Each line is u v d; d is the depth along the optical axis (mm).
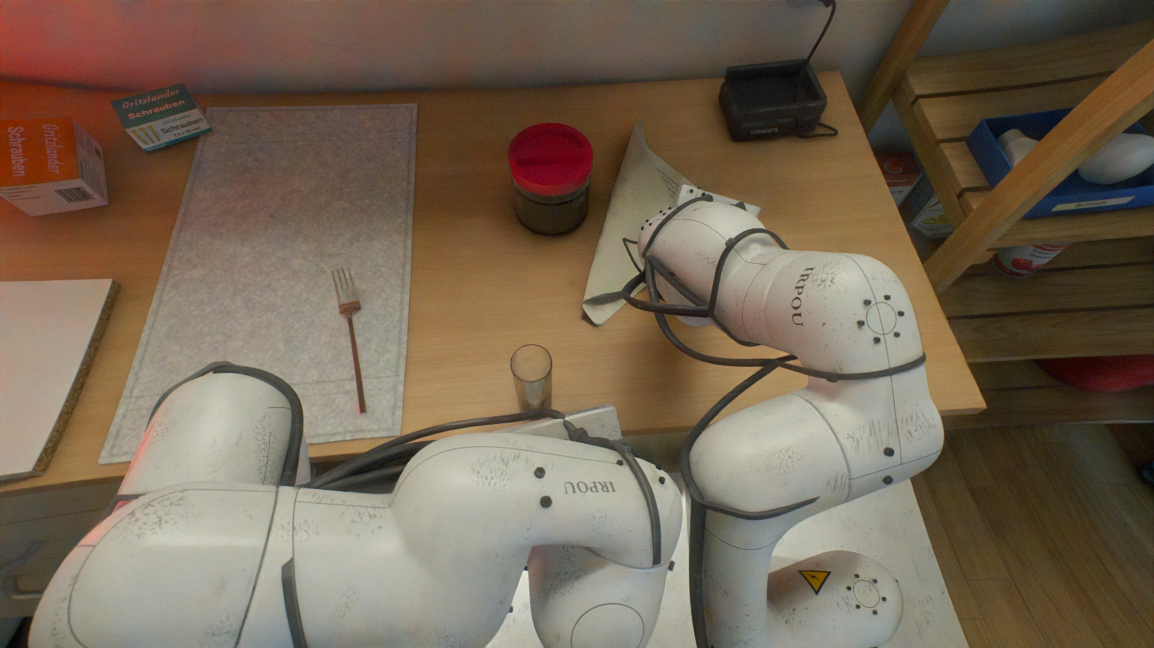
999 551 1525
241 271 819
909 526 825
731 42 989
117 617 265
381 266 828
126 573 267
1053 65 1010
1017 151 871
